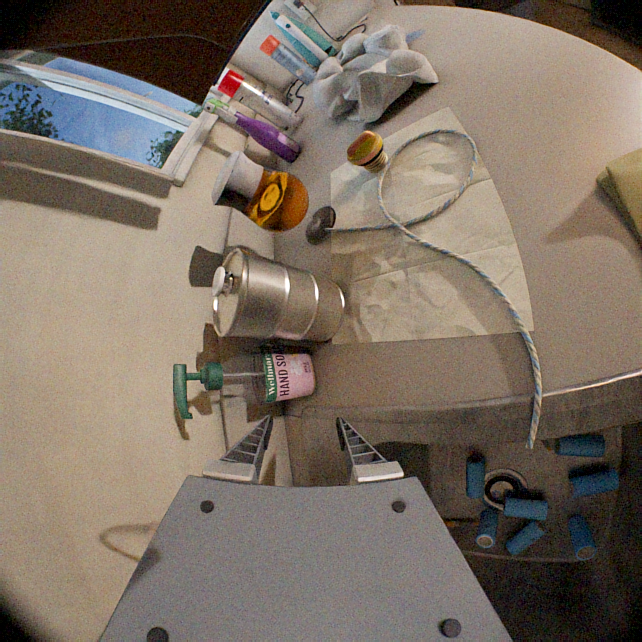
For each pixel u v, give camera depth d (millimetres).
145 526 128
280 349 245
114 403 159
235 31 72
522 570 123
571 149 73
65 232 132
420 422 164
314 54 355
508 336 125
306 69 392
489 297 137
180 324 246
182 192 275
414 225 188
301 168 364
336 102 249
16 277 82
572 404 82
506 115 107
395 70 152
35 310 102
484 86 114
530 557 135
